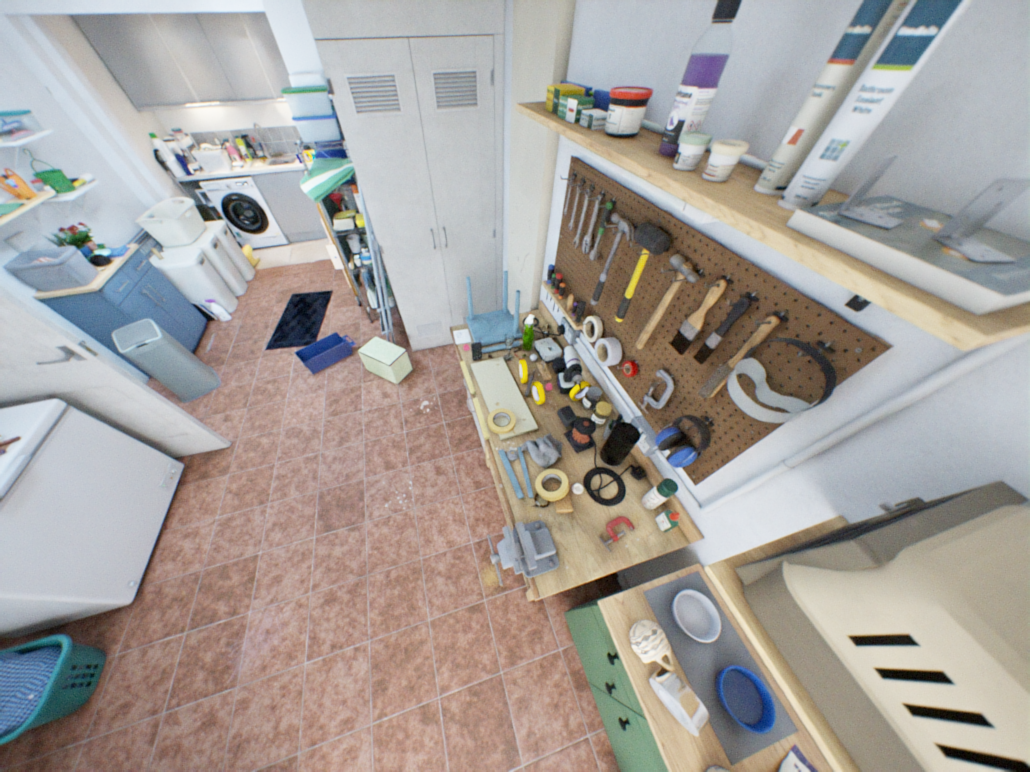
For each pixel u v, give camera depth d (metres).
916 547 0.352
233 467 2.234
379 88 1.563
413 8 1.399
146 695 1.479
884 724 0.352
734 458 0.811
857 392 0.558
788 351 0.628
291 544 1.899
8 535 1.299
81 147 2.717
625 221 0.946
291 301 3.555
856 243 0.371
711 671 0.873
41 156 2.383
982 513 0.379
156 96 3.296
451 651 1.568
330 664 1.542
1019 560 0.329
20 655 1.364
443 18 1.446
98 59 3.011
